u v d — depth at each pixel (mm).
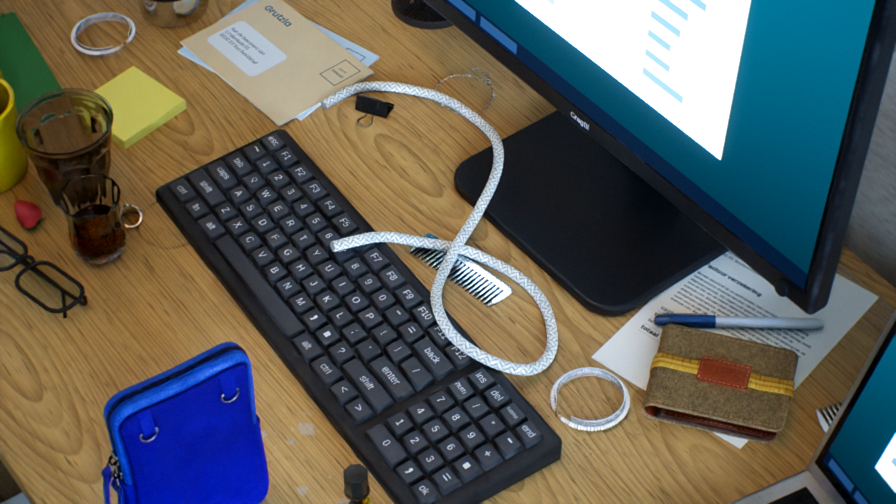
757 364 1463
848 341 1501
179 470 1298
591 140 1654
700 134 1388
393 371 1457
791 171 1317
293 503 1395
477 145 1669
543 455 1403
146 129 1680
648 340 1504
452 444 1406
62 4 1821
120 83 1720
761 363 1463
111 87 1716
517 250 1577
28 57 1746
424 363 1466
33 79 1724
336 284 1522
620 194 1606
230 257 1549
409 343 1479
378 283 1520
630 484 1404
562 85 1513
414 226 1599
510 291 1541
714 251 1557
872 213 1626
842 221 1310
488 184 1604
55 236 1596
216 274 1552
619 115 1464
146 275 1562
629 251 1558
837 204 1293
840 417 1352
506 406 1428
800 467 1413
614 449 1428
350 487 1314
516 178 1621
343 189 1632
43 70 1732
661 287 1532
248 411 1304
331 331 1488
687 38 1352
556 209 1594
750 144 1343
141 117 1687
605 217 1586
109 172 1651
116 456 1271
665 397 1437
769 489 1379
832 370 1480
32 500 1407
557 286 1548
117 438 1247
